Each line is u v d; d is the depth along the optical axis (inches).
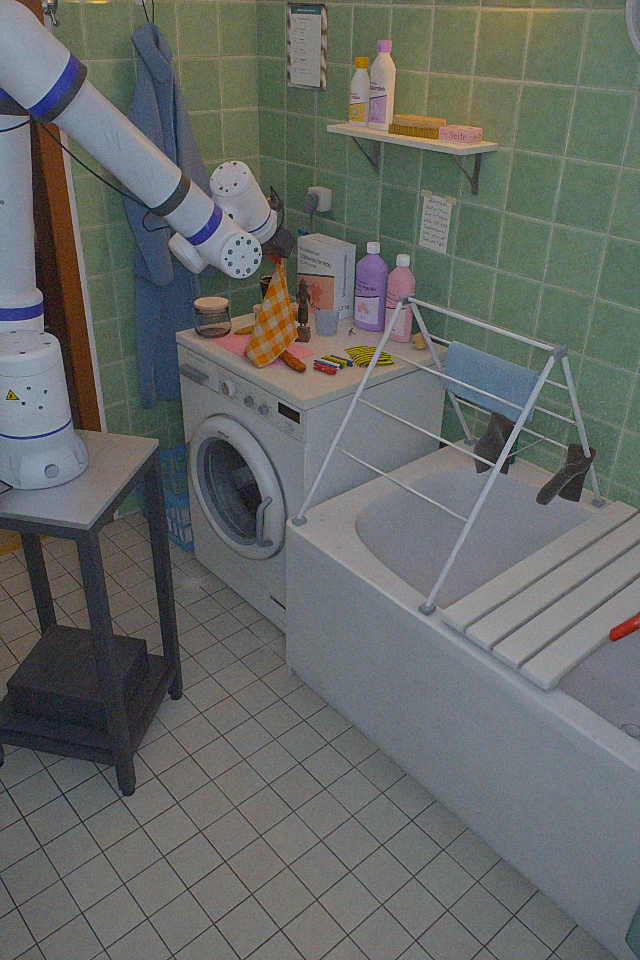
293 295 112.86
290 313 84.42
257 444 85.81
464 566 93.88
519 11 73.23
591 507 82.65
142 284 101.77
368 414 84.36
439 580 67.26
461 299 89.72
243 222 71.94
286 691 89.20
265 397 82.05
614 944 62.64
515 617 65.47
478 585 94.01
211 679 90.55
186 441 99.35
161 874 70.27
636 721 79.99
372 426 85.64
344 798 77.35
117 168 59.23
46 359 60.44
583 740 57.12
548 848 64.95
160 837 73.37
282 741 83.16
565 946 65.56
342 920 67.06
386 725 77.74
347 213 99.09
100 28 88.10
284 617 94.95
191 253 70.64
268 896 68.73
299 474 82.26
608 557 72.88
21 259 63.08
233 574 101.83
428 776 75.03
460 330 91.36
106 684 69.09
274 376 81.81
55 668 78.04
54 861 71.13
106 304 102.35
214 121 101.89
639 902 58.92
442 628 66.12
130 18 89.84
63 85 53.78
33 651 80.00
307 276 97.27
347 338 91.48
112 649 67.65
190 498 103.89
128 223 99.79
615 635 63.83
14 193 60.50
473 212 84.57
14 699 77.18
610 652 84.83
